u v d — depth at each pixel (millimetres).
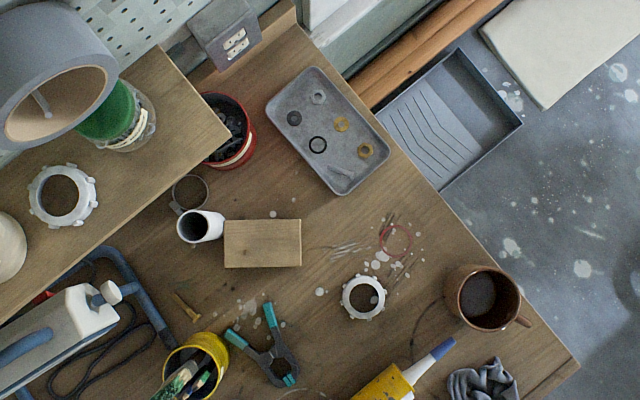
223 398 887
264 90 903
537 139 1803
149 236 896
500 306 854
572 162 1800
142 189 628
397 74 1715
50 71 404
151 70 632
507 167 1800
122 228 896
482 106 1802
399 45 1718
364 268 893
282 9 836
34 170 629
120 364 884
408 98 1773
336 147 896
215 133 630
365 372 888
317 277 893
